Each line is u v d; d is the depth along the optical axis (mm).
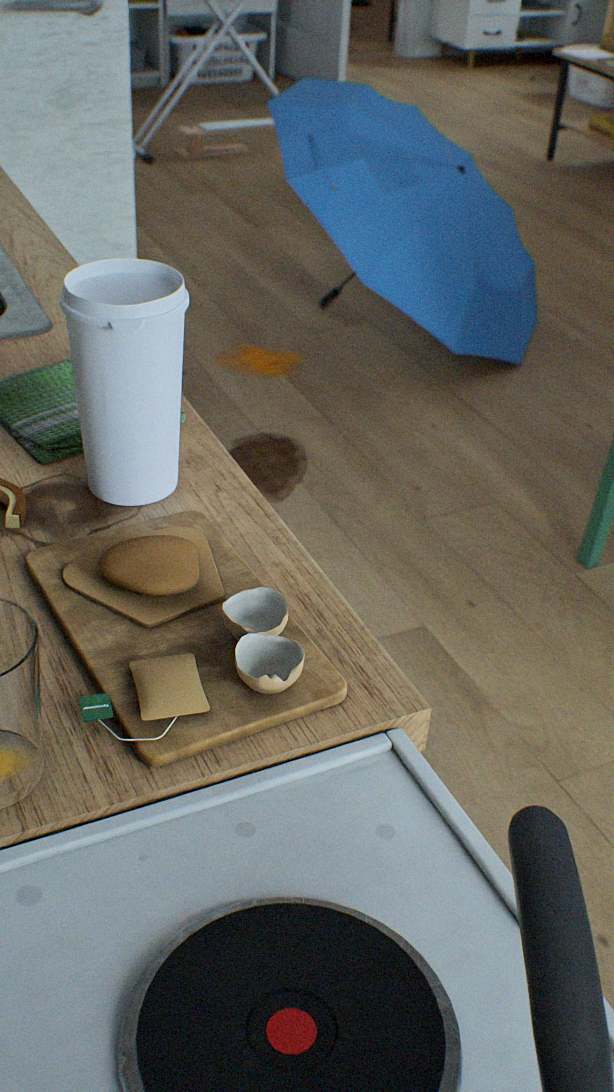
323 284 3625
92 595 763
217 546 823
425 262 2892
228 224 4039
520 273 3190
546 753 1954
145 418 830
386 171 2912
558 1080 444
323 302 3441
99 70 1954
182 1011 527
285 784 663
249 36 5670
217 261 3742
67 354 1087
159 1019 523
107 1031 529
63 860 610
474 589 2330
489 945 578
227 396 2968
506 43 6270
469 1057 527
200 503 885
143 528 837
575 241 4074
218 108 5357
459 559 2415
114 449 843
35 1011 535
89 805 629
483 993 555
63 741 669
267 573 814
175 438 867
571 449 2826
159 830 630
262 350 3202
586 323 3473
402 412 2942
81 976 552
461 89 5915
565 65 4672
